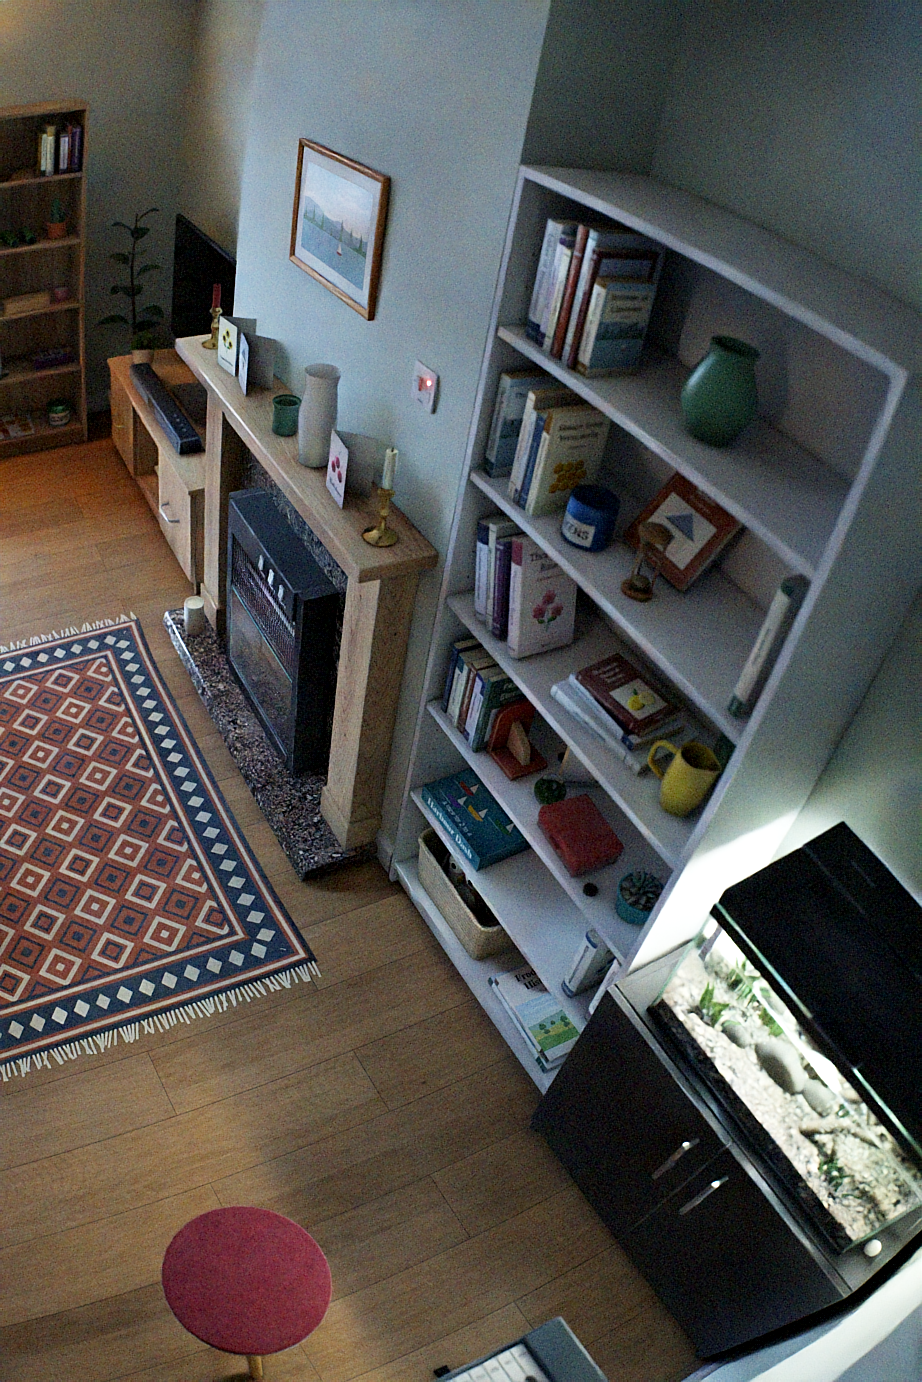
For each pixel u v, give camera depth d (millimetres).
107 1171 1907
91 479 3962
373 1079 2220
